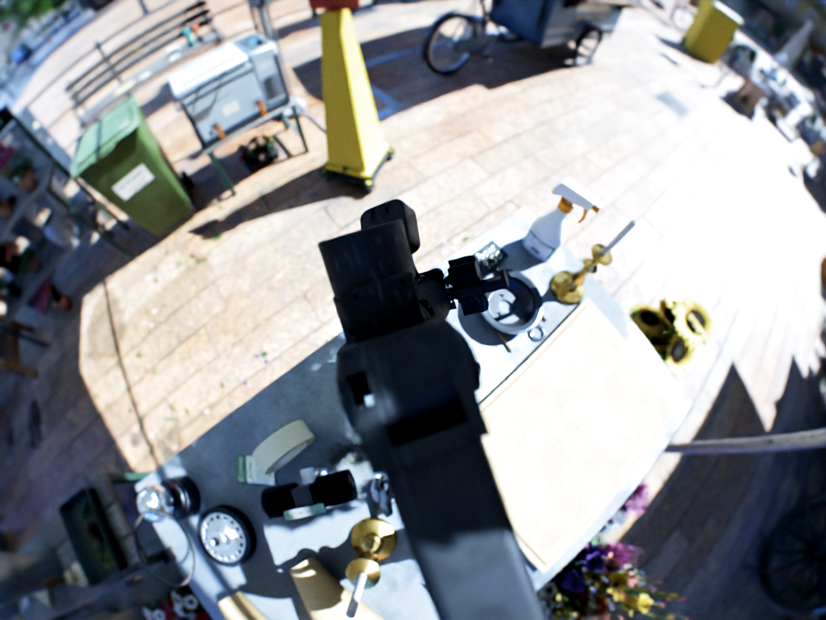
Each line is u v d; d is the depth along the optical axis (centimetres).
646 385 58.8
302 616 43.3
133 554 49.2
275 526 49.9
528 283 64.4
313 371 60.8
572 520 49.5
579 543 49.2
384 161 186.6
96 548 46.1
